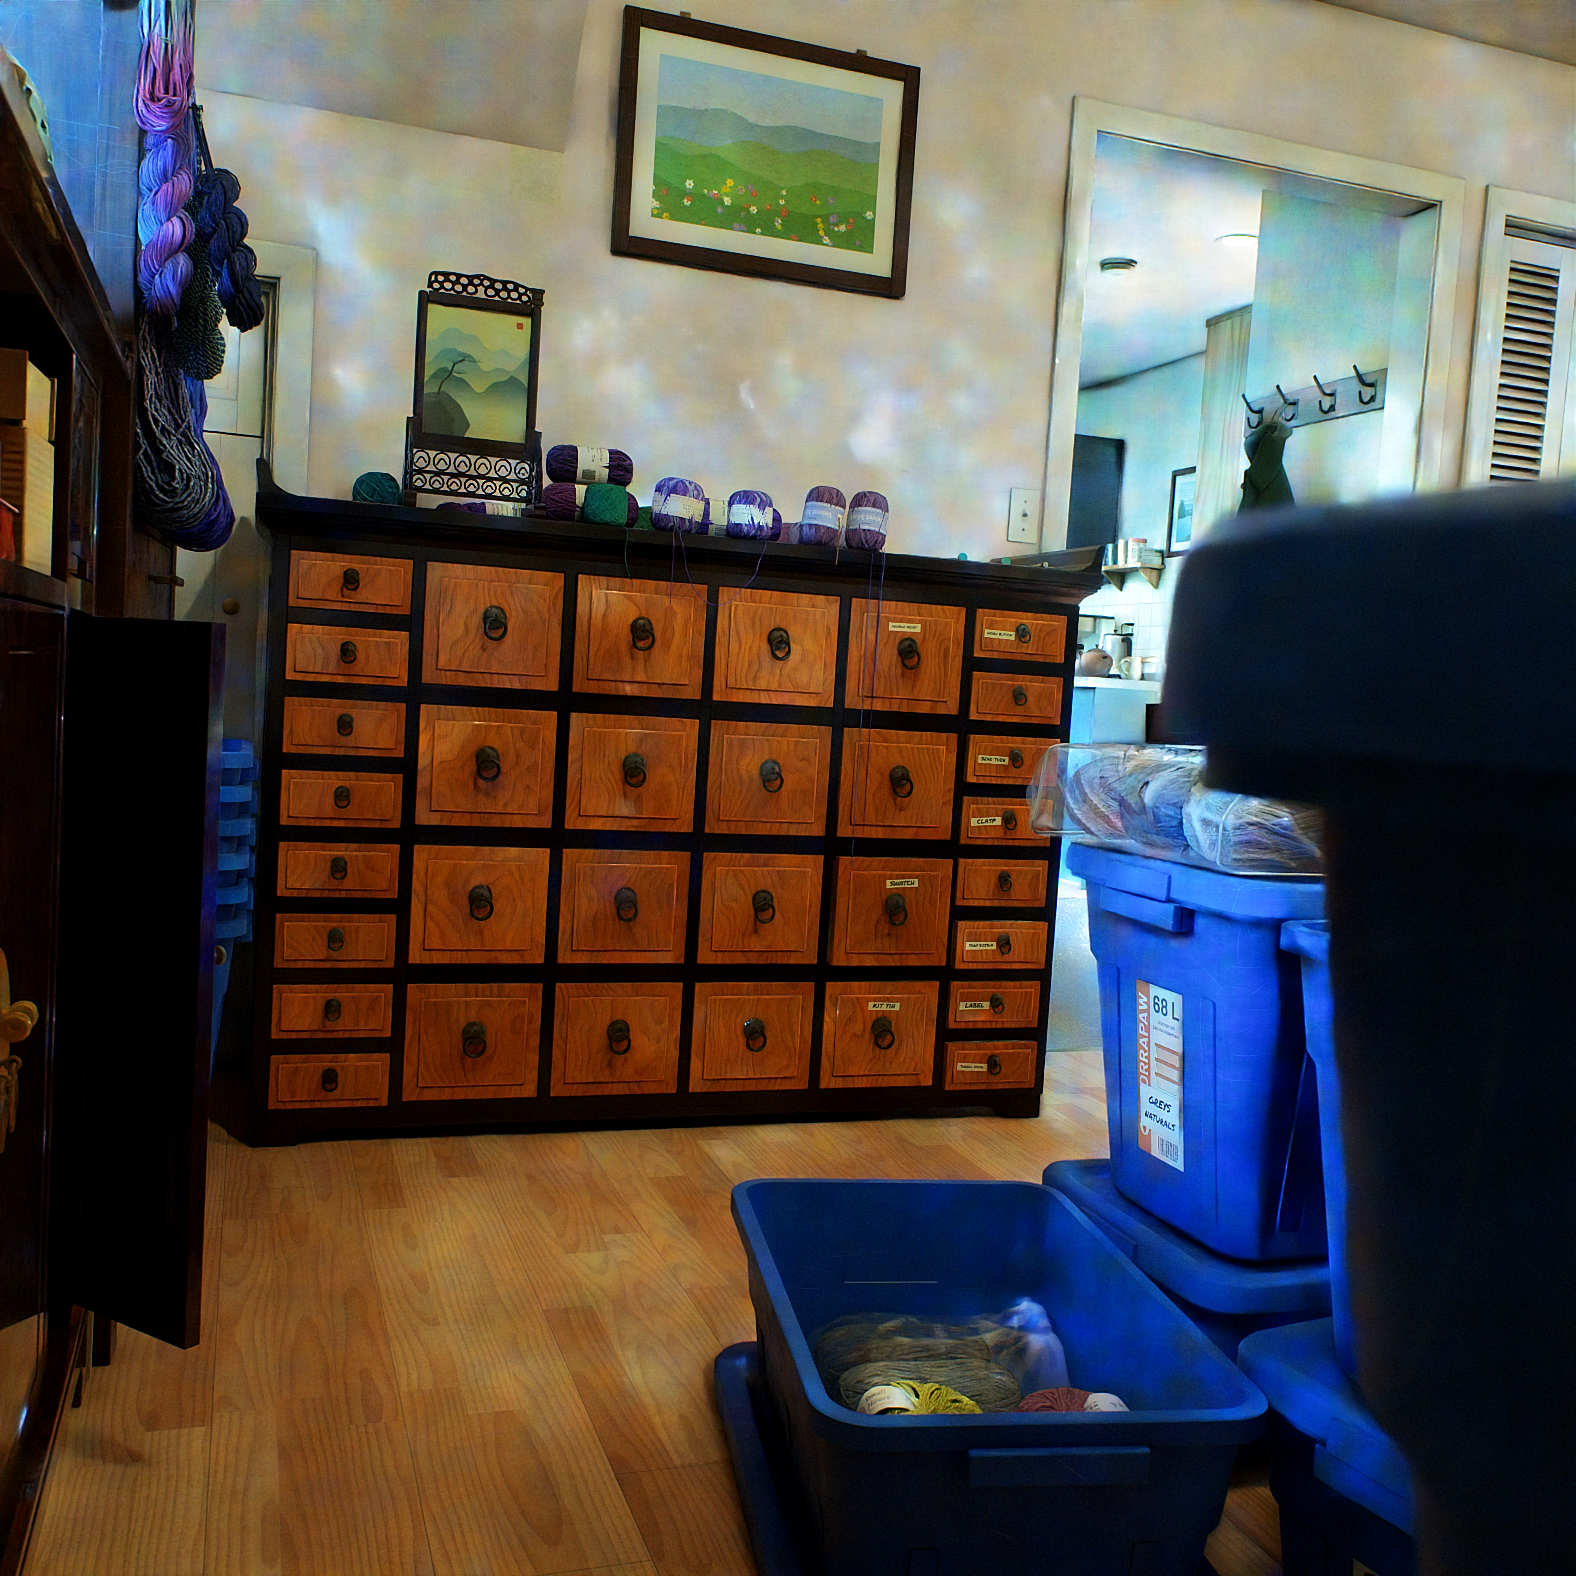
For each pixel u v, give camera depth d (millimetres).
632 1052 2661
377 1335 1813
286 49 2697
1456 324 3647
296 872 2449
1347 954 222
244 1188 2280
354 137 2800
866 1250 1763
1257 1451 1625
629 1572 1366
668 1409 1675
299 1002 2468
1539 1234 192
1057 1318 1694
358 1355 1757
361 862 2481
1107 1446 1216
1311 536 193
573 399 2973
